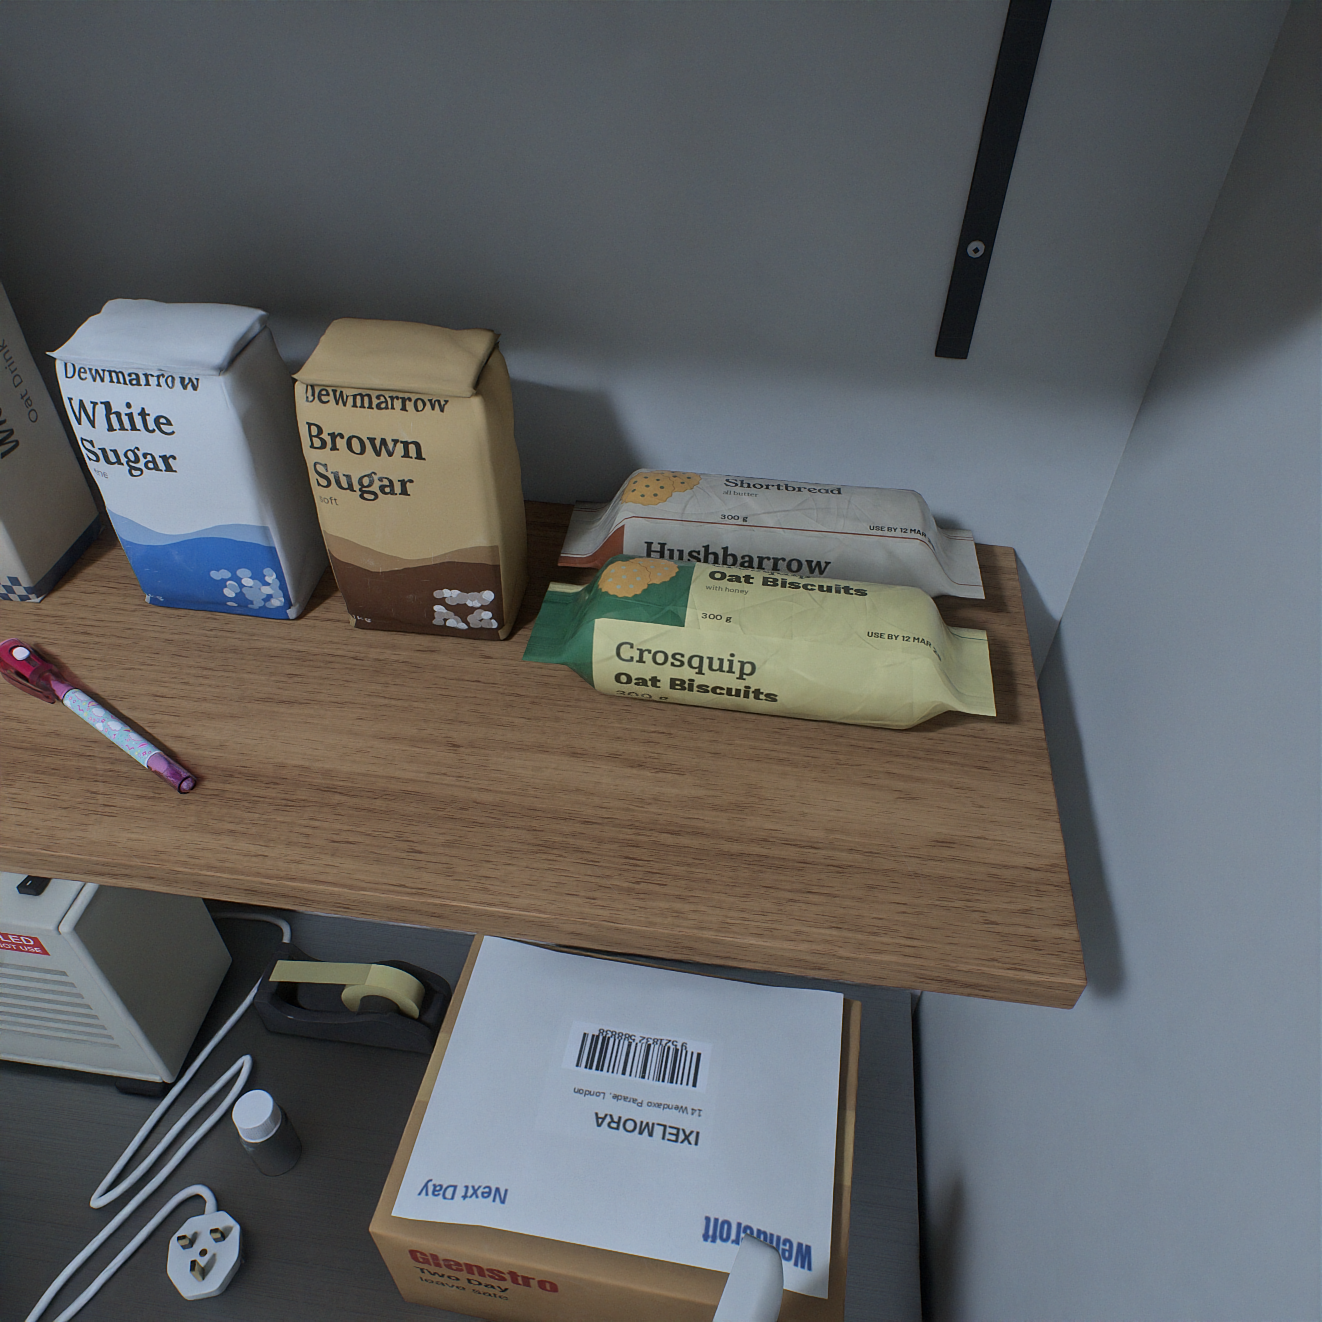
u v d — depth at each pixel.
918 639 0.460
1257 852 0.371
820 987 0.954
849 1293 0.777
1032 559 0.615
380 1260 0.785
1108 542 0.568
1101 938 0.515
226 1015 0.922
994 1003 0.700
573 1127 0.684
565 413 0.588
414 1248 0.670
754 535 0.519
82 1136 0.845
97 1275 0.774
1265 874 0.364
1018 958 0.417
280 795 0.467
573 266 0.529
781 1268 0.445
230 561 0.519
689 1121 0.688
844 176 0.483
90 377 0.463
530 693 0.516
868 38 0.444
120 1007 0.777
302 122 0.498
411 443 0.458
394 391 0.451
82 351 0.456
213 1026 0.914
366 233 0.532
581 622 0.481
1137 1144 0.446
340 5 0.462
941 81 0.452
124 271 0.564
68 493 0.565
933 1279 0.789
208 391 0.460
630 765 0.484
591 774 0.480
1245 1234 0.351
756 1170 0.669
